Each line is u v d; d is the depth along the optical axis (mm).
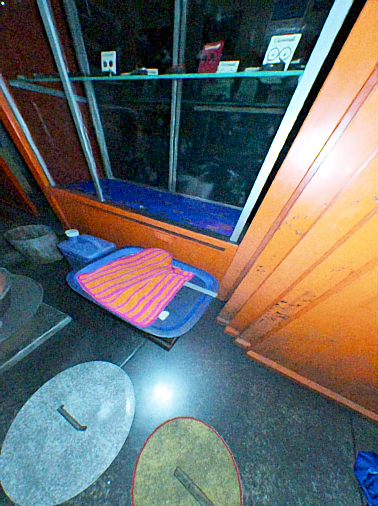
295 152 304
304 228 323
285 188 348
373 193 234
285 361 492
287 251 366
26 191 1602
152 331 378
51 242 790
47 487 313
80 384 435
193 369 506
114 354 520
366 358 350
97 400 410
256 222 426
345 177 255
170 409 427
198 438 388
